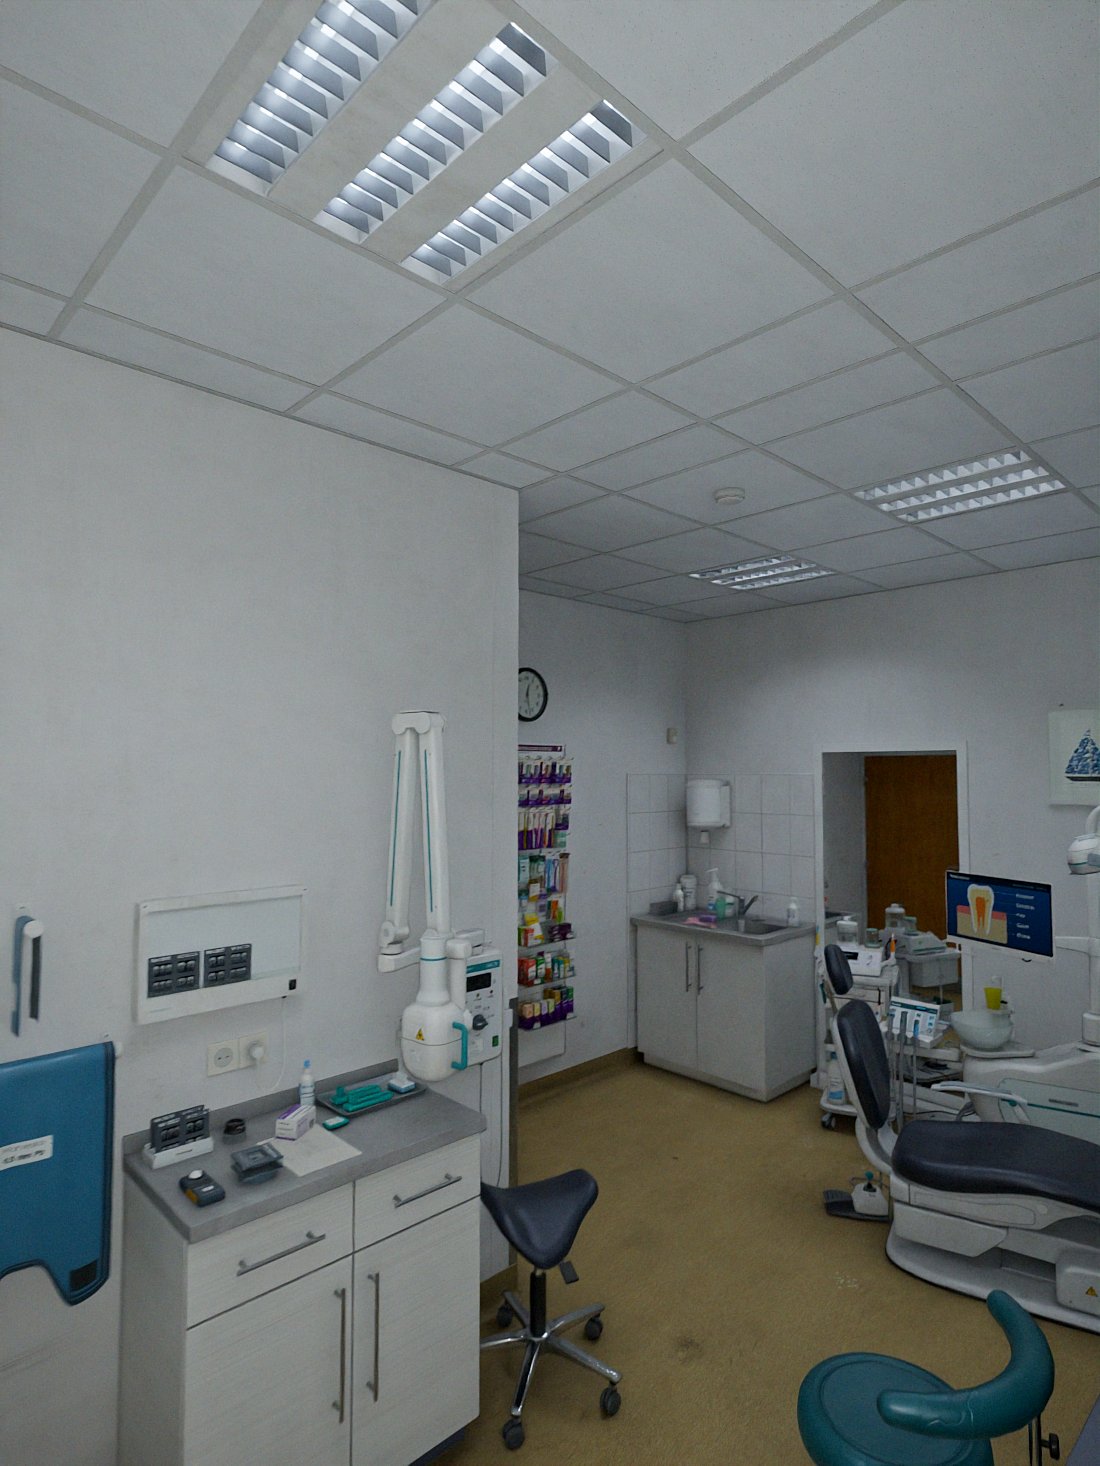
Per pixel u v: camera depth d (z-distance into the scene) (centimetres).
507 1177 288.2
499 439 257.1
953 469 286.8
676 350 202.7
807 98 126.8
